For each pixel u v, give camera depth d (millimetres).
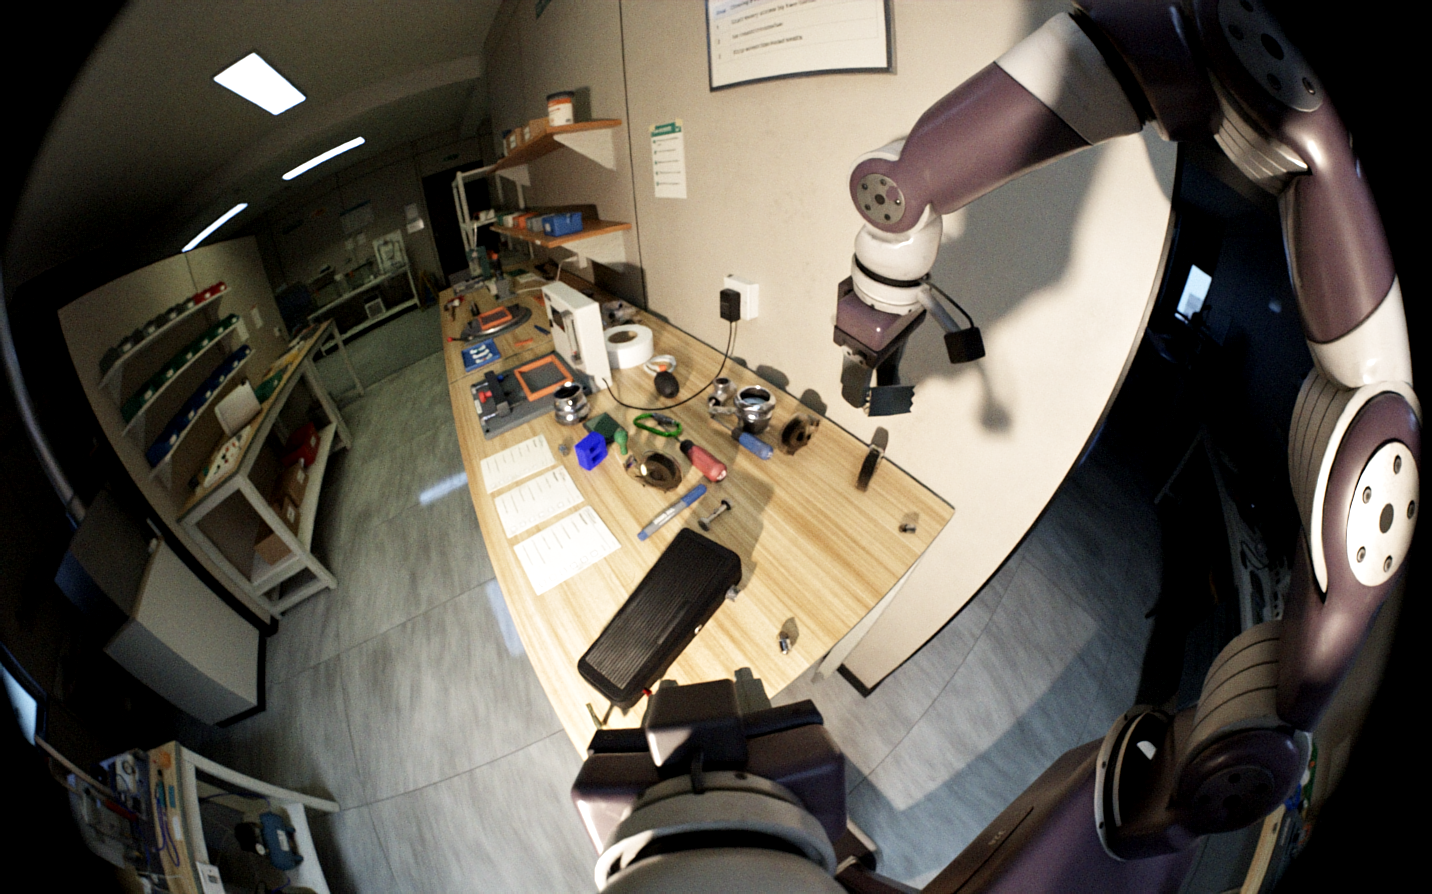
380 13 570
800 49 382
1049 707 843
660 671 412
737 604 497
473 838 683
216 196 841
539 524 610
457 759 905
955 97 113
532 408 836
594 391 889
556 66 980
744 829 68
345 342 4544
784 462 694
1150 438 1922
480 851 650
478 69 1847
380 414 2626
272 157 1102
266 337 1766
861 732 993
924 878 524
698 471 688
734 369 942
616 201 1118
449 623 1333
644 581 467
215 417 1029
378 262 4332
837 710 1069
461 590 1460
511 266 2116
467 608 1395
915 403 595
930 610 725
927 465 620
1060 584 1233
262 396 1232
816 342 734
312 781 610
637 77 715
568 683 415
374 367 3439
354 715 922
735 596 478
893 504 605
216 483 743
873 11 252
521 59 1186
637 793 92
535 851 694
